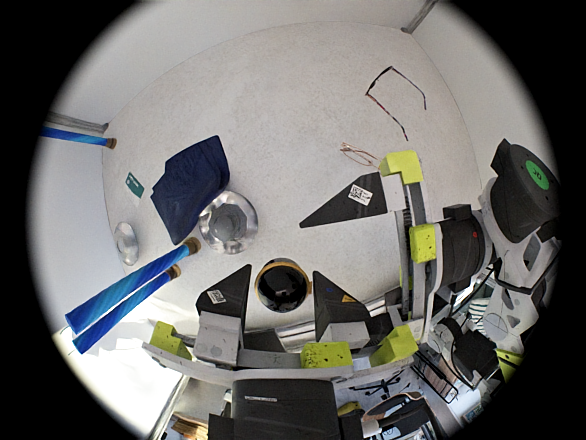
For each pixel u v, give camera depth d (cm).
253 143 34.0
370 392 143.4
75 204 21.3
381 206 11.1
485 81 15.2
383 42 29.6
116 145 32.9
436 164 34.4
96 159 30.3
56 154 12.6
